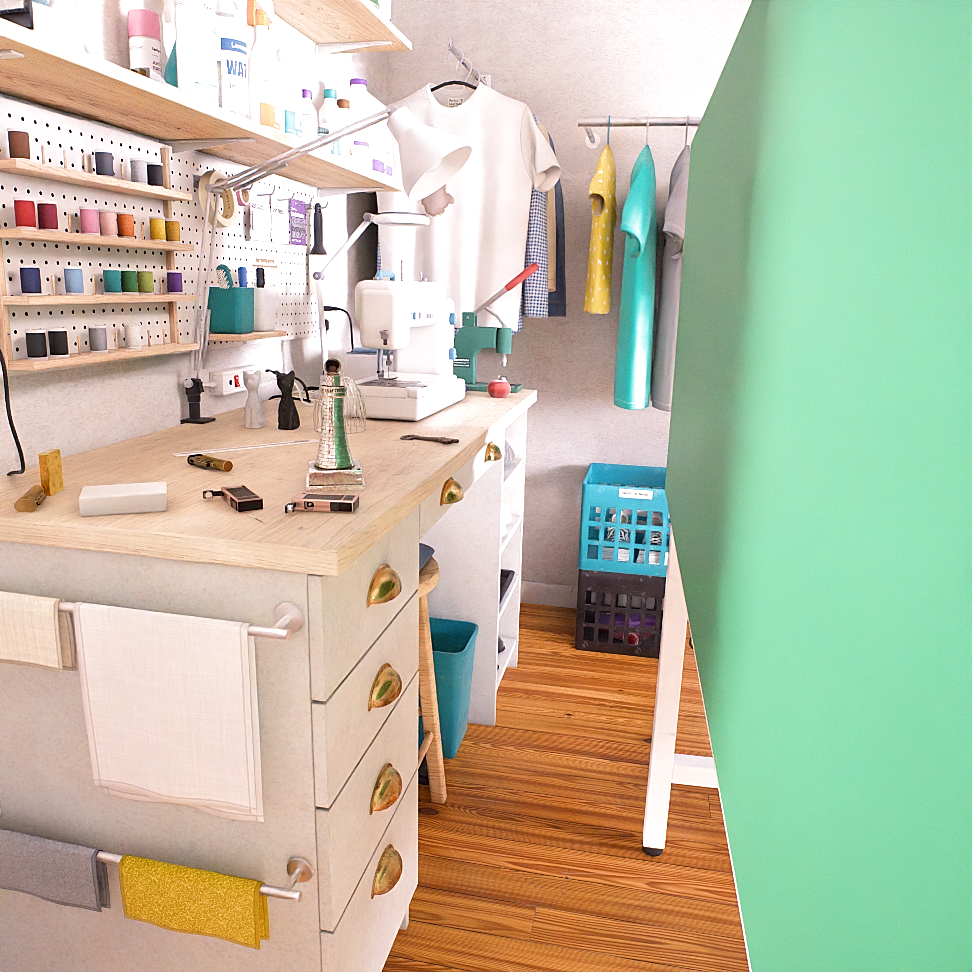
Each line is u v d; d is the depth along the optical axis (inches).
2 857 40.10
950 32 9.36
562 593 116.01
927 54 10.11
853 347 12.88
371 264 104.59
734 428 25.78
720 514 27.82
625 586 99.33
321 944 39.87
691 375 43.07
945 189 9.35
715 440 30.63
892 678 10.13
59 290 48.65
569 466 112.02
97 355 49.36
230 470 47.59
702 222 41.88
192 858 40.20
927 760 8.83
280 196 74.39
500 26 100.79
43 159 44.62
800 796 14.25
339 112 72.02
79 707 39.47
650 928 57.39
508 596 88.20
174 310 59.98
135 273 52.98
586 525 98.46
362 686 41.43
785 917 14.58
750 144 25.82
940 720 8.57
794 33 19.21
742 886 18.92
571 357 108.54
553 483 113.05
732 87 31.63
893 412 10.78
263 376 73.70
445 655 74.36
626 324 87.08
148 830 40.38
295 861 38.66
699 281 41.65
